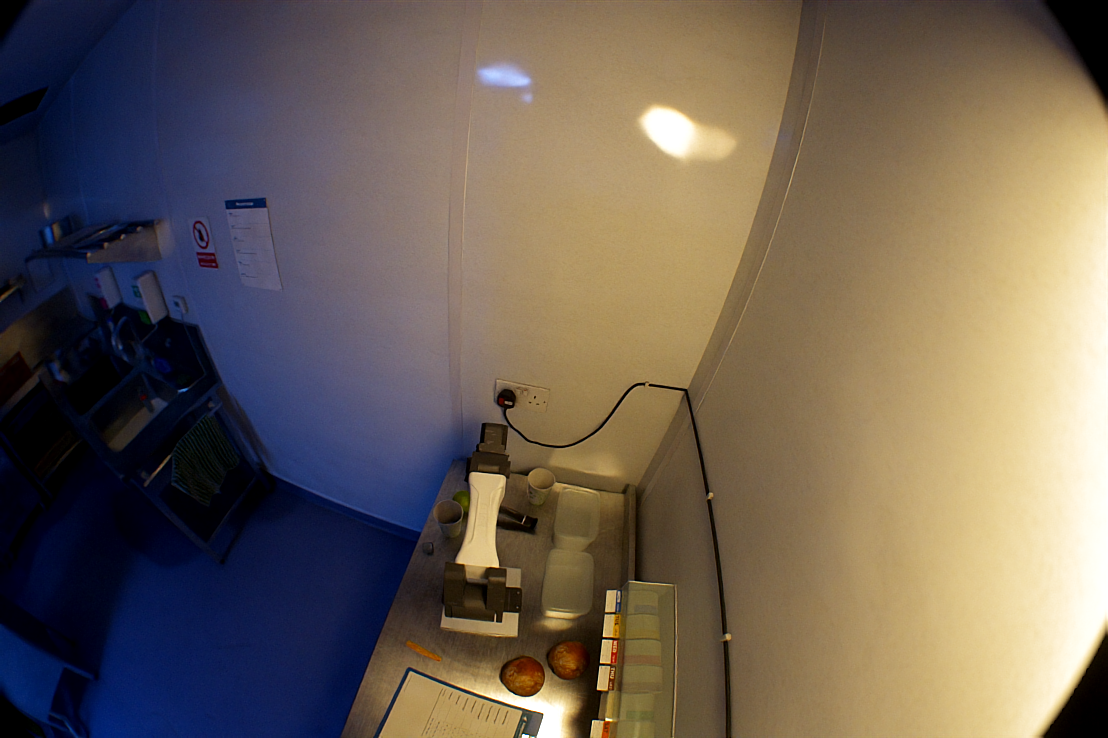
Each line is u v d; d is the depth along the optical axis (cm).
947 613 10.6
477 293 82.2
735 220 61.6
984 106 8.8
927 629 11.6
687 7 39.4
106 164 67.9
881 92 21.9
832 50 28.6
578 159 61.3
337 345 100.2
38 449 98.7
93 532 100.8
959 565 11.5
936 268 18.9
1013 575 6.4
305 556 148.9
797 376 41.7
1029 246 8.4
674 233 66.2
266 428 141.8
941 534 14.3
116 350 94.5
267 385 121.1
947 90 12.4
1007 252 10.7
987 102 8.3
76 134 56.1
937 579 13.0
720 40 41.8
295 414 127.8
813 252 40.2
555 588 83.8
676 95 50.3
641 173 60.6
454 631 70.9
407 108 58.9
